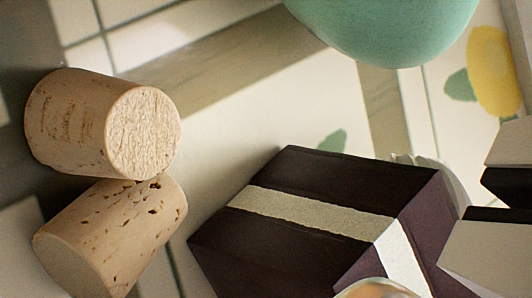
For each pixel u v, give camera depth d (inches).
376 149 11.21
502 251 3.43
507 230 3.47
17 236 8.18
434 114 11.71
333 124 10.57
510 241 3.42
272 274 8.48
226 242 9.02
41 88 8.04
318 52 10.33
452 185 9.50
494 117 12.55
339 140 10.66
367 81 10.97
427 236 8.58
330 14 8.49
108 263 7.72
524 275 3.27
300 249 8.44
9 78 8.04
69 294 8.42
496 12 12.31
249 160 9.82
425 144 11.67
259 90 9.80
